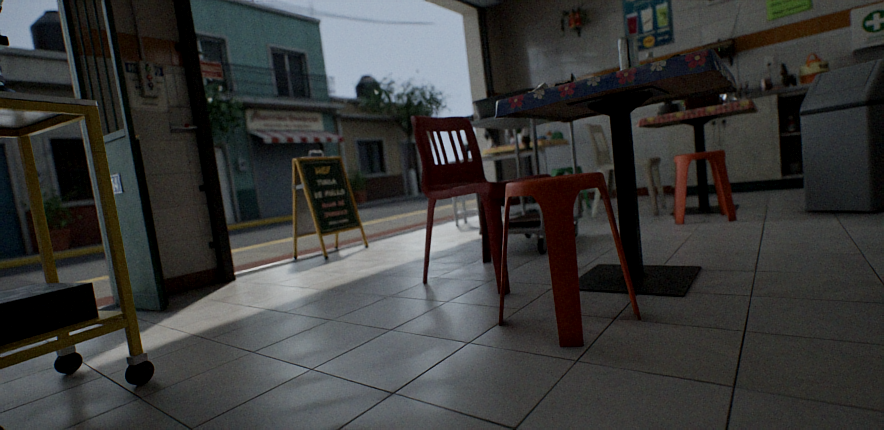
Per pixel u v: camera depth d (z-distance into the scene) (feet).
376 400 3.319
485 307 5.287
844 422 2.407
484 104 8.320
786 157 14.115
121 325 4.060
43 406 3.984
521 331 4.359
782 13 13.683
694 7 15.076
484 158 13.773
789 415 2.526
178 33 8.992
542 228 7.844
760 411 2.597
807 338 3.448
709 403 2.742
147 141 8.448
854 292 4.290
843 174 8.320
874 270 4.872
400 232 14.742
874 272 4.805
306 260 11.012
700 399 2.798
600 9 16.949
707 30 14.942
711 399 2.783
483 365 3.692
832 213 8.523
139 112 8.363
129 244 7.480
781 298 4.373
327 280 8.140
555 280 3.902
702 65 3.961
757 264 5.671
